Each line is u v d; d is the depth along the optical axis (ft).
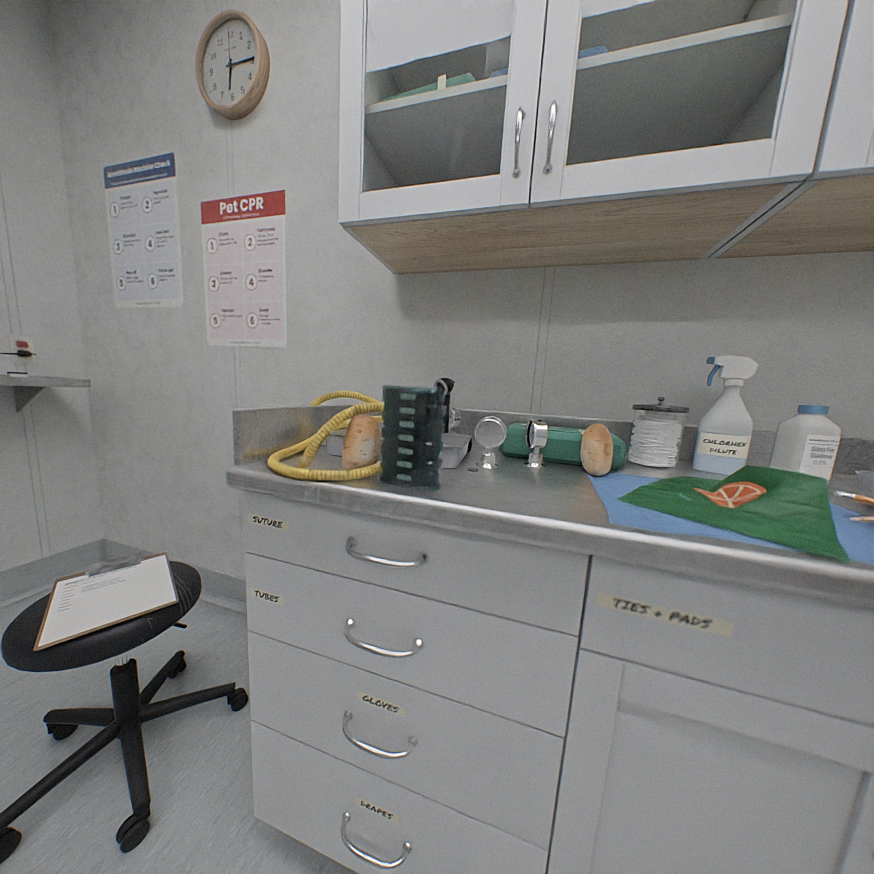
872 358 2.443
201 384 4.484
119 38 4.140
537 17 1.910
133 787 2.402
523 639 1.485
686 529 1.263
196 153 4.016
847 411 2.524
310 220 3.674
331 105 3.430
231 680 3.632
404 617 1.662
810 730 1.198
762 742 1.272
